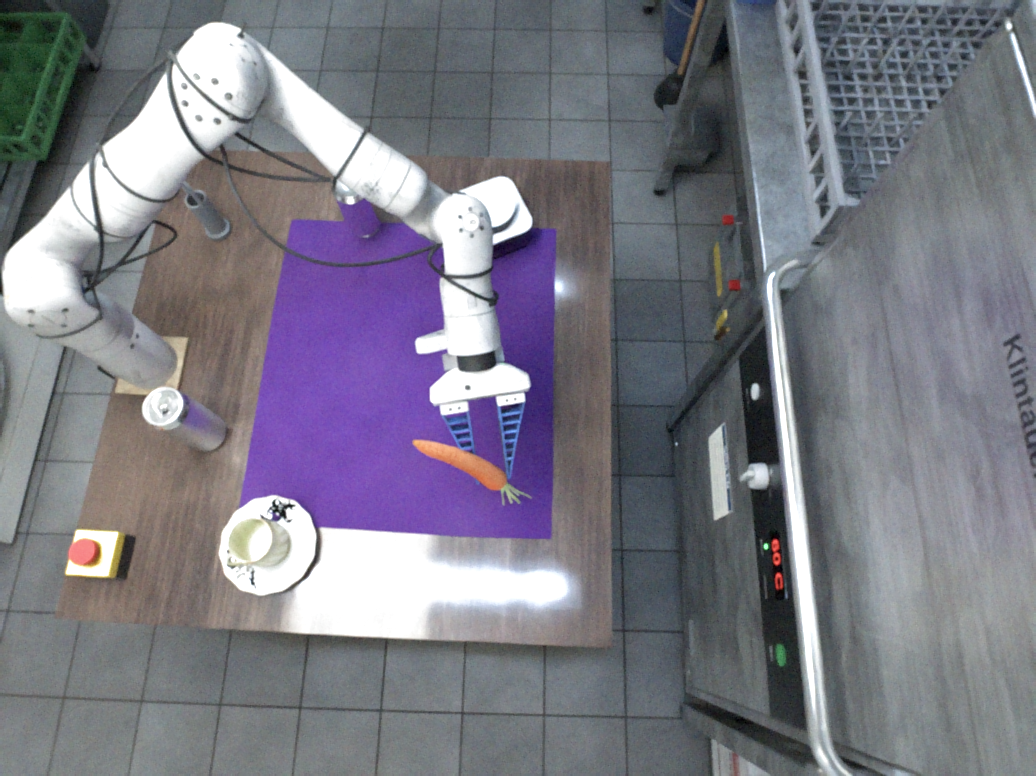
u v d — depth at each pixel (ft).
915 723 2.076
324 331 3.922
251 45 2.350
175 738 5.255
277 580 3.410
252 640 5.505
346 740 5.251
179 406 3.243
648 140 7.201
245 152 4.364
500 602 3.409
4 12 7.142
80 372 6.318
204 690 5.375
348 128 2.545
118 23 7.826
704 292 6.577
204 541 3.517
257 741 5.248
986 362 1.796
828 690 2.684
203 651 5.476
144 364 3.551
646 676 5.403
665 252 6.731
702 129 6.832
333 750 5.227
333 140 2.535
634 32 7.727
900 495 2.204
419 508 3.570
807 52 3.439
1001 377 1.737
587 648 5.477
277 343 3.897
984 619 1.776
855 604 2.486
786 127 3.625
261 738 5.256
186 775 5.166
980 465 1.812
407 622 3.378
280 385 3.809
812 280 2.936
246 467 3.648
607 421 3.733
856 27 3.808
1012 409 1.694
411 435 3.707
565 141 7.200
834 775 2.326
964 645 1.855
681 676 5.401
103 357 3.325
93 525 3.546
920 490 2.091
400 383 3.810
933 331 2.041
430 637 3.353
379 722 5.295
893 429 2.257
